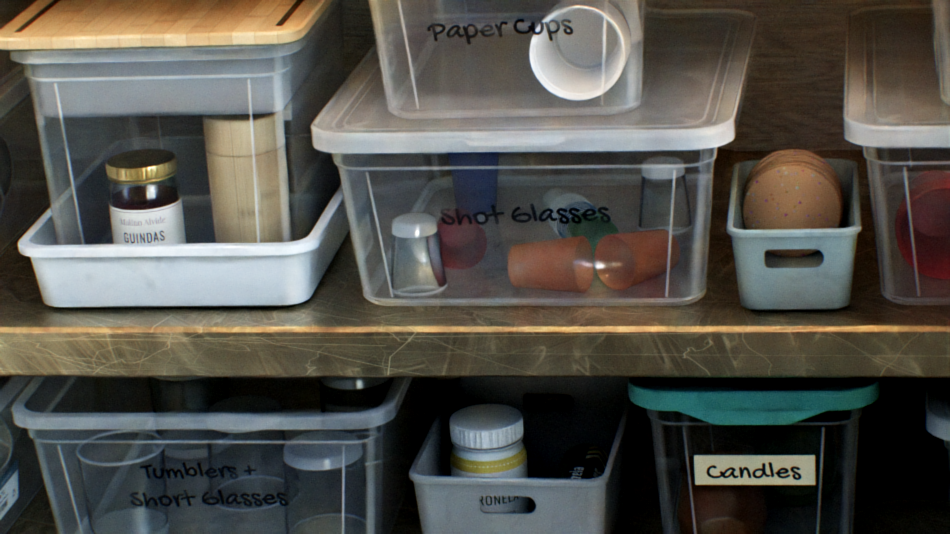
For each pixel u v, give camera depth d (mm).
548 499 2147
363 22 2535
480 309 2129
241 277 2149
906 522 2259
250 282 2150
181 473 2212
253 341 2121
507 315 2111
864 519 2270
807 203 2179
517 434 2252
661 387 2114
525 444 2384
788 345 2051
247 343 2123
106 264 2160
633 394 2118
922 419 2450
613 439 2367
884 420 2480
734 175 2193
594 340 2075
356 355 2112
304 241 2131
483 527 2169
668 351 2069
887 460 2389
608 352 2077
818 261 2183
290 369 2125
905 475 2354
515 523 2162
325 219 2185
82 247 2151
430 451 2235
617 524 2265
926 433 2444
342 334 2107
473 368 2100
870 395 2086
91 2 2214
